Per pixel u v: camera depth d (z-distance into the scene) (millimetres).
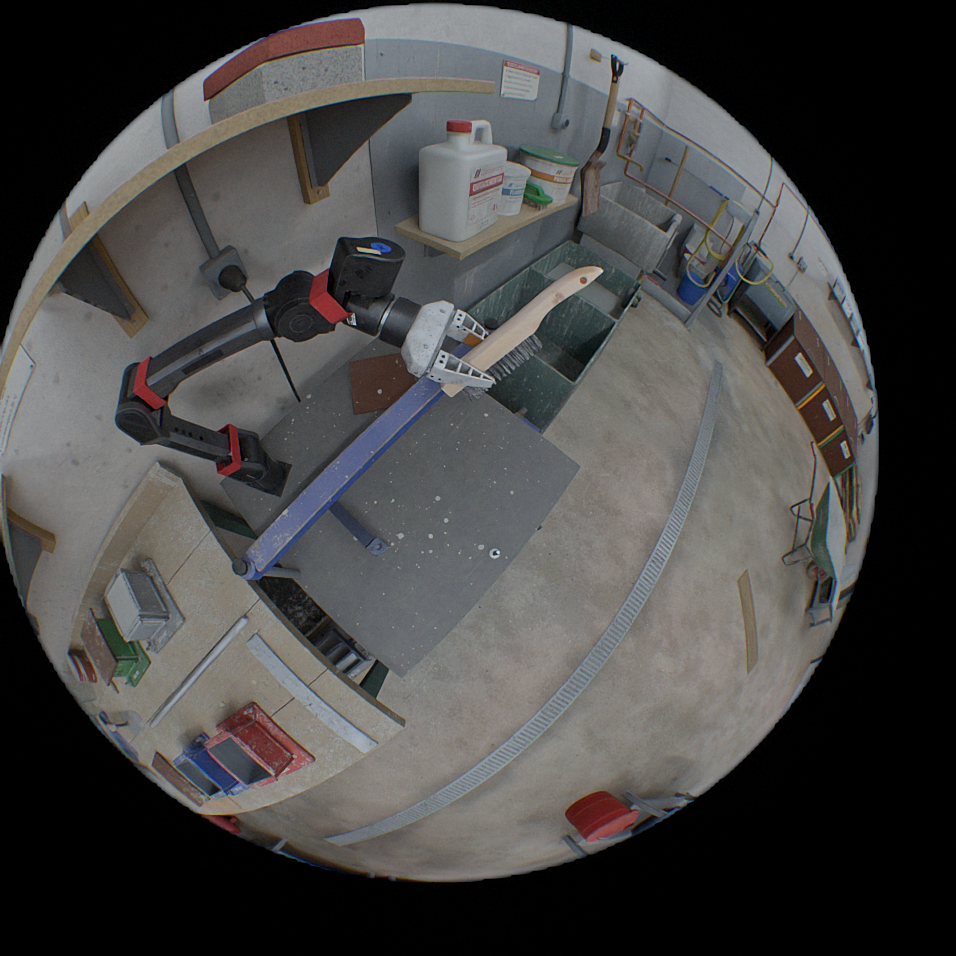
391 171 510
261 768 297
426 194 532
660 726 882
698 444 1569
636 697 1005
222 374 568
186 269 350
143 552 490
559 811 671
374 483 685
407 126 422
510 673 1122
